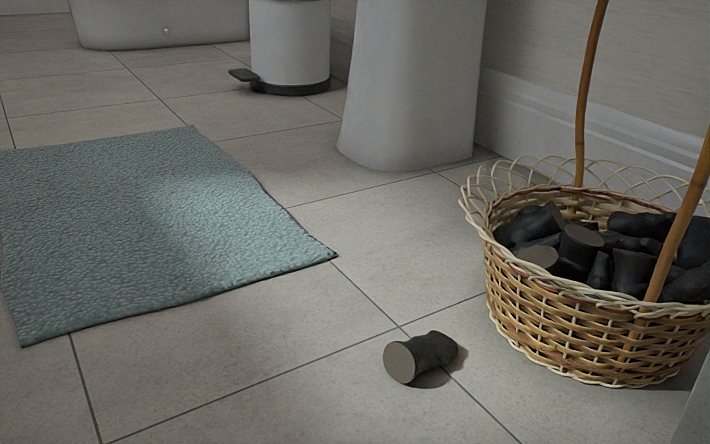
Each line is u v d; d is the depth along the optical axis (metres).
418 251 0.758
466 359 0.578
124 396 0.516
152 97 1.302
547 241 0.587
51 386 0.523
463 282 0.699
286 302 0.649
